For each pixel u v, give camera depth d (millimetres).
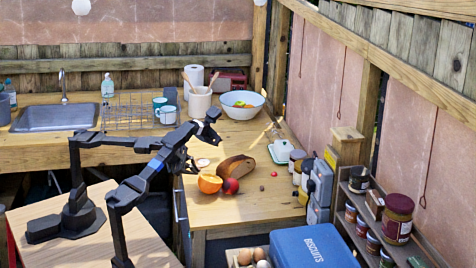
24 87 2789
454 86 1162
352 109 1820
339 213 1574
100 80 2882
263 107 2934
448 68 1185
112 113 2571
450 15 1159
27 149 2208
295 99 2492
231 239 1777
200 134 1675
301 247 1478
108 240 1811
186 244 1891
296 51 2475
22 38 2756
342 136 1606
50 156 2241
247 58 3016
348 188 1520
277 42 2633
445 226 1262
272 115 2732
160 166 1524
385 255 1302
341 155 1613
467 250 1178
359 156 1647
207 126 1692
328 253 1456
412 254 1230
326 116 2073
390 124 1539
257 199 1847
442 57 1208
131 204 1417
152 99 2523
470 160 1165
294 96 2508
